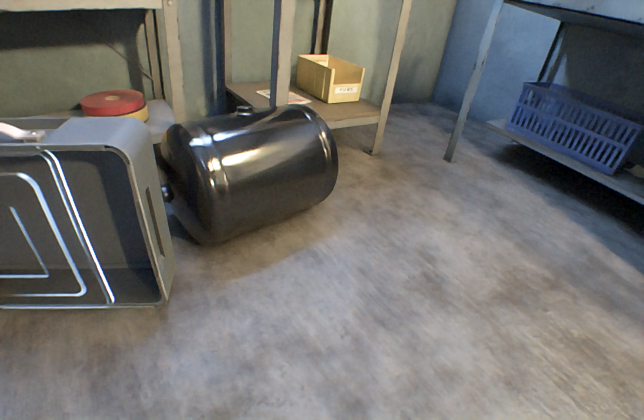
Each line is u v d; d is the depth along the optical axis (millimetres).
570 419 489
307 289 682
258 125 680
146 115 958
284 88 887
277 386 505
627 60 1150
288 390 502
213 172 592
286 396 493
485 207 1036
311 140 730
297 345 572
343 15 1384
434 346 596
